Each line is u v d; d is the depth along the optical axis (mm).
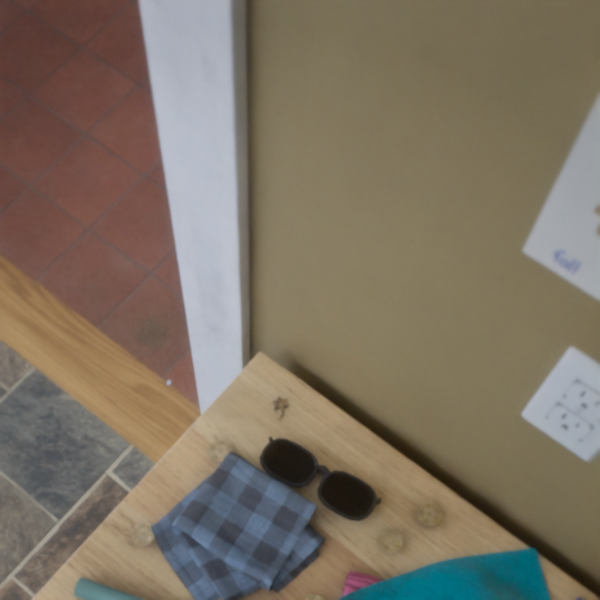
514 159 491
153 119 2049
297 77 563
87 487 1759
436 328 682
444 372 726
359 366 826
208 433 873
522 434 718
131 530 842
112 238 1946
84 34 2138
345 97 547
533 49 427
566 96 435
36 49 2127
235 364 999
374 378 824
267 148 649
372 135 557
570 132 450
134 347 1856
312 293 777
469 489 871
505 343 635
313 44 529
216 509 825
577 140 450
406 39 477
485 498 862
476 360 679
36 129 2049
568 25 404
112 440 1791
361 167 590
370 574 822
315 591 818
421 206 579
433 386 758
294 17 522
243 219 738
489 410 724
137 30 2138
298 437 869
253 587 815
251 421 876
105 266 1923
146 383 1822
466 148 509
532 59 432
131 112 2057
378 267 671
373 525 837
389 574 821
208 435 872
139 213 1965
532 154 479
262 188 697
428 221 586
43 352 1852
